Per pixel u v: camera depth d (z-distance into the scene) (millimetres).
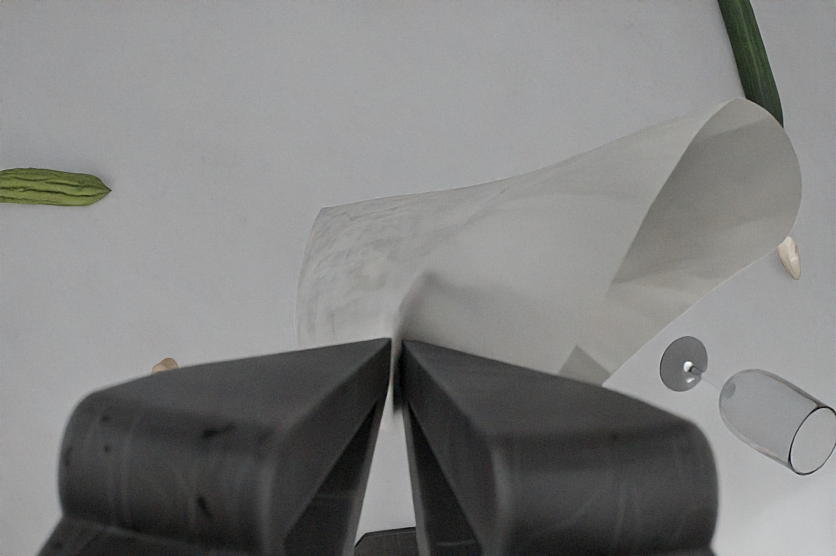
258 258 478
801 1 461
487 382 64
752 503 540
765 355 513
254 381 57
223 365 63
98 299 476
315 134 466
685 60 468
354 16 452
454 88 465
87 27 438
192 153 463
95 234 468
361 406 79
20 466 497
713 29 464
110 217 467
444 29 457
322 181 472
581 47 464
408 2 453
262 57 454
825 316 512
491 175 477
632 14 460
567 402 53
